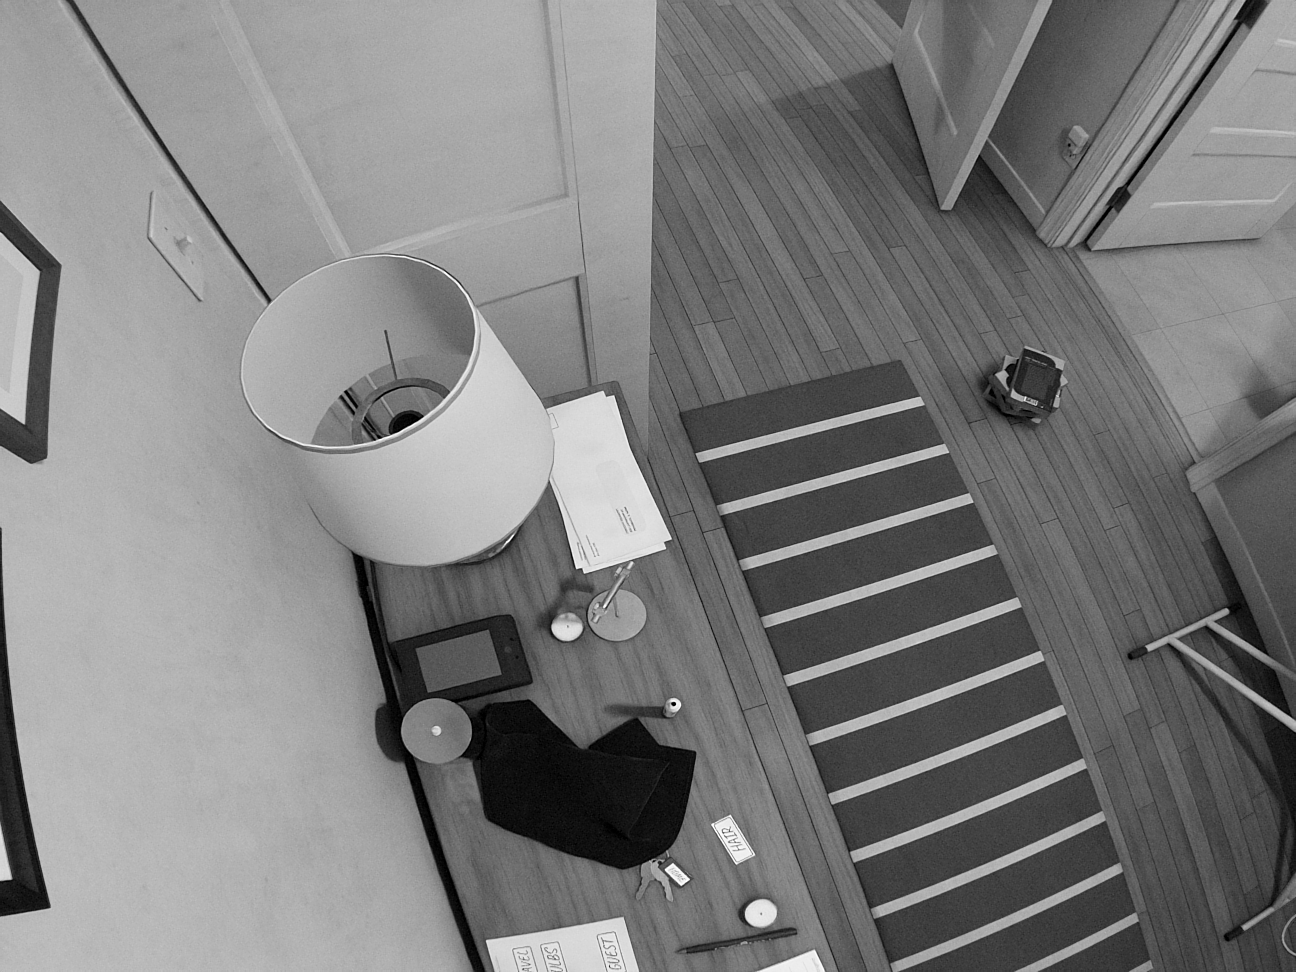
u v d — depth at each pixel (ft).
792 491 6.181
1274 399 6.632
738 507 6.128
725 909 2.756
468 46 2.196
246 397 1.860
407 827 2.789
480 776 2.937
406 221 2.870
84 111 1.646
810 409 6.447
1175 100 5.103
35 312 1.302
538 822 2.847
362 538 2.310
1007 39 5.312
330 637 2.753
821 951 2.689
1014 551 6.028
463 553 2.457
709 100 7.854
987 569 5.958
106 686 1.283
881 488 6.199
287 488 2.795
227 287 2.651
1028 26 4.962
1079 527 6.108
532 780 2.927
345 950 1.810
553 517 3.333
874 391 6.520
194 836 1.380
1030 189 7.131
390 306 2.343
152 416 1.822
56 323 1.420
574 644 3.138
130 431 1.682
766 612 5.828
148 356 1.871
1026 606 5.861
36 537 1.199
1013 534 6.081
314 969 1.597
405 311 2.391
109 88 1.732
